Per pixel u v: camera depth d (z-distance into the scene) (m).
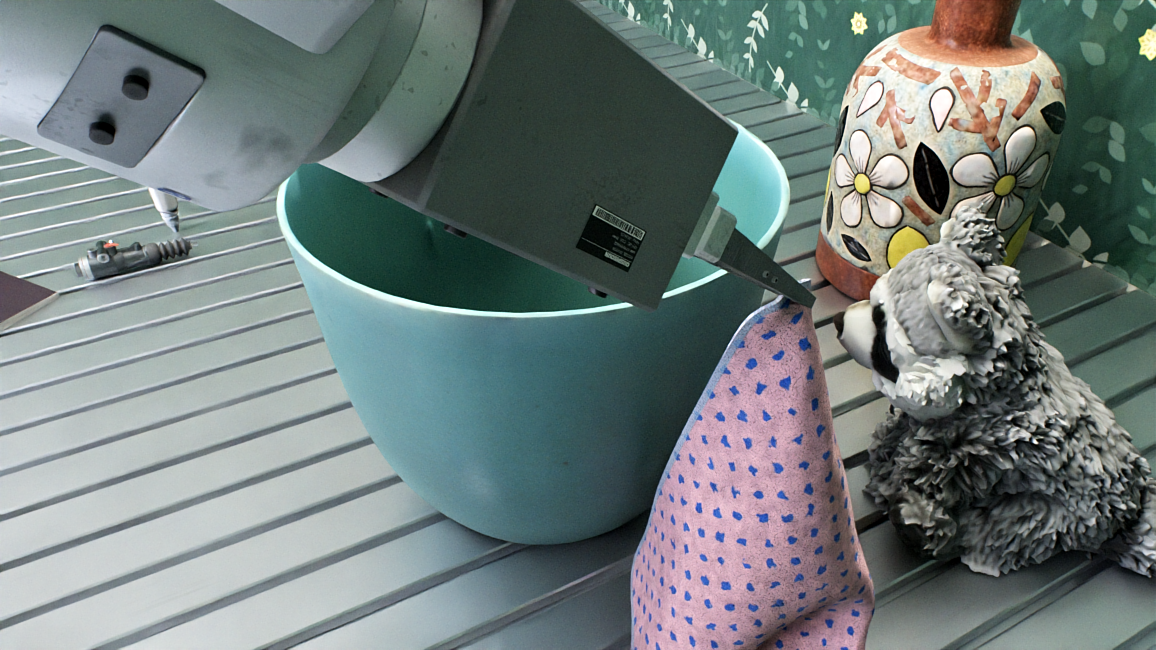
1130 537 0.528
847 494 0.406
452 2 0.176
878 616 0.517
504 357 0.387
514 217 0.199
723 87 1.235
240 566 0.551
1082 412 0.504
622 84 0.205
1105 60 0.768
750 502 0.393
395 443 0.473
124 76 0.133
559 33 0.189
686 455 0.417
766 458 0.379
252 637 0.508
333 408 0.679
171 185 0.161
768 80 1.209
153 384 0.701
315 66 0.143
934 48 0.686
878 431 0.618
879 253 0.746
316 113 0.148
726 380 0.372
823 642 0.469
